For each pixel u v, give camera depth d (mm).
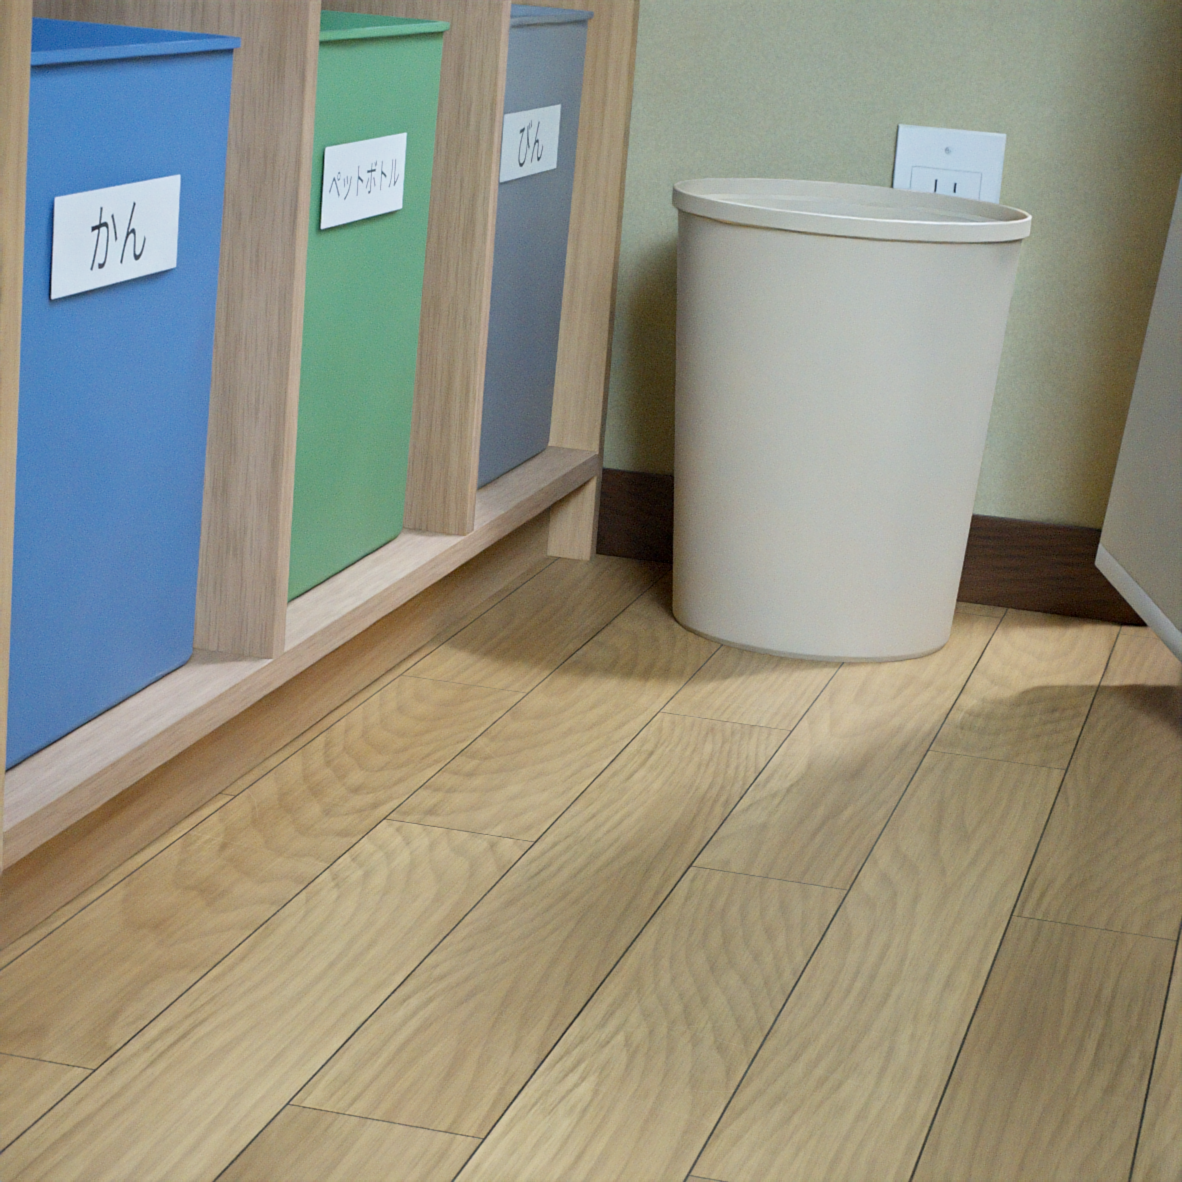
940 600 1855
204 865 1367
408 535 1727
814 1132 1124
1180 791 1611
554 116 1899
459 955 1279
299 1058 1154
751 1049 1200
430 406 1726
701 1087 1158
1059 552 1993
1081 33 1929
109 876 1342
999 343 1835
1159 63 1921
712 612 1849
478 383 1720
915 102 1964
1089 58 1931
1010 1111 1158
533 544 2015
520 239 1870
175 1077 1127
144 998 1202
